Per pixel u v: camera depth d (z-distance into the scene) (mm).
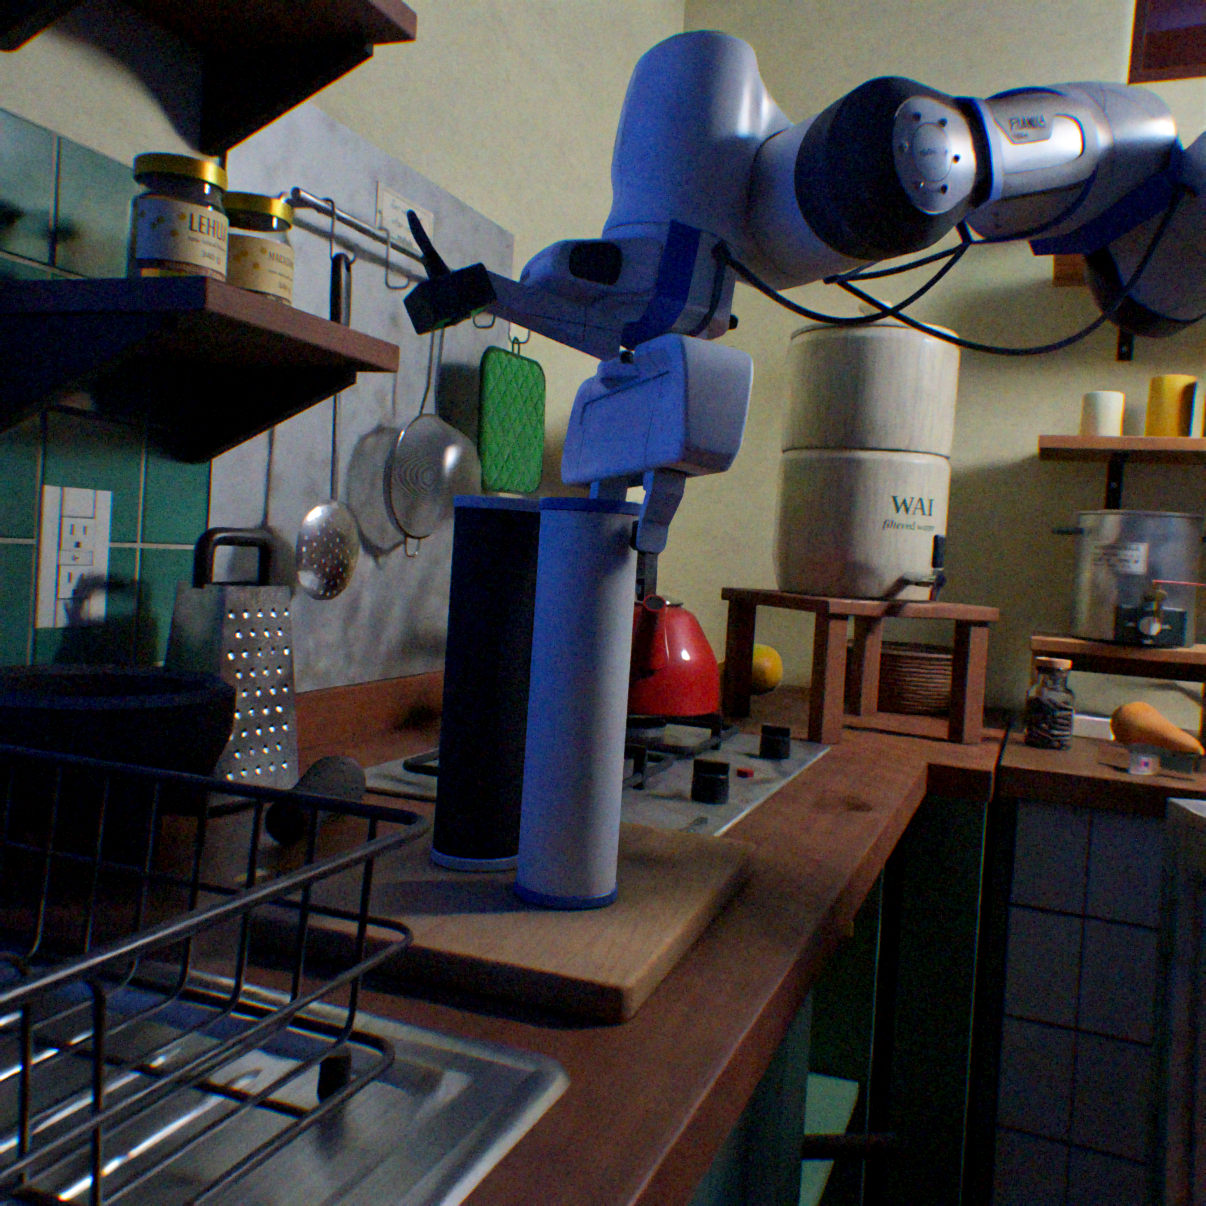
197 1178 421
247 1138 450
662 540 672
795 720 1676
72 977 300
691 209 677
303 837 851
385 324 1320
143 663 1011
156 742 726
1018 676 2001
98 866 545
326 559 1128
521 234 1643
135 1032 536
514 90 1595
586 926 648
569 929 641
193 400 1038
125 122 957
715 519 2203
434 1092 487
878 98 648
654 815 987
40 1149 300
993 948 1465
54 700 700
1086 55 1967
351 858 417
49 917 669
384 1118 471
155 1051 464
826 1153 1062
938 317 2053
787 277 747
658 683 1283
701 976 638
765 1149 745
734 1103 554
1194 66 1917
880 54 2093
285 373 1001
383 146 1307
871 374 1512
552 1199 414
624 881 739
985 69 2026
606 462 710
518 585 740
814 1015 1432
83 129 918
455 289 643
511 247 1601
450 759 744
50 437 901
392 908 658
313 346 873
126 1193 410
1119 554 1686
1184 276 901
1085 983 1426
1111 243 930
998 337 2016
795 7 2151
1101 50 1958
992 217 835
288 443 1169
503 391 1474
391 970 606
